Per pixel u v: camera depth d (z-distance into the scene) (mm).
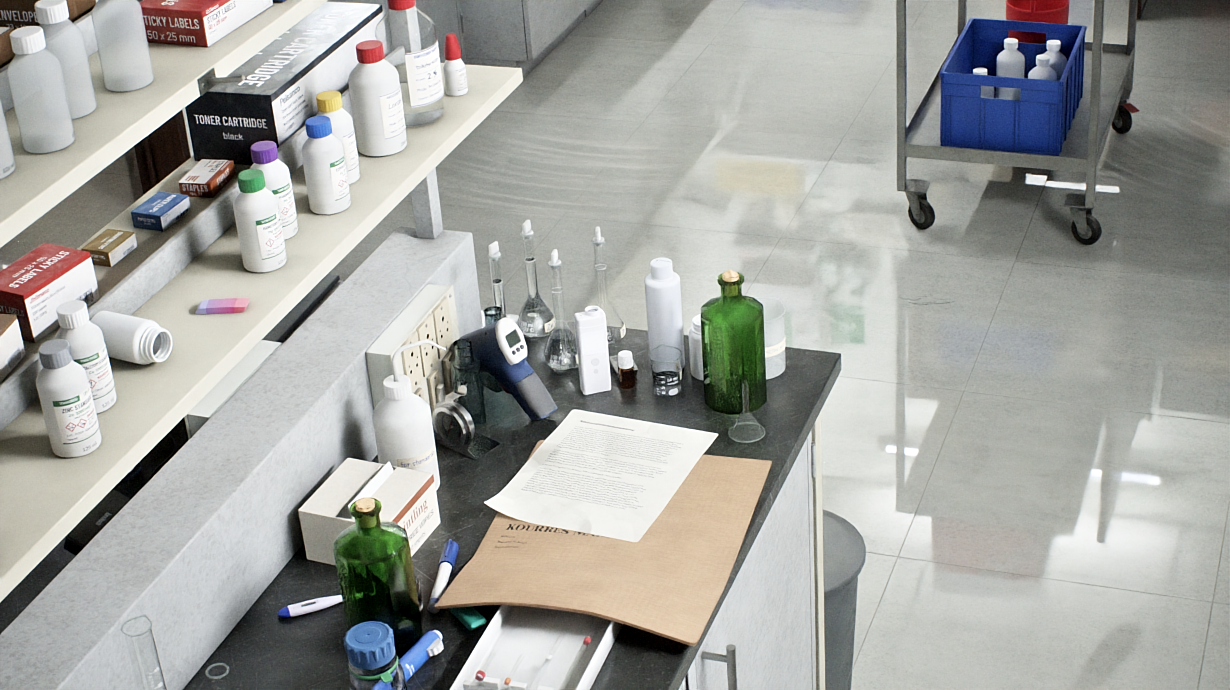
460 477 2603
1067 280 4754
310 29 2637
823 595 3028
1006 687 3460
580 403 2746
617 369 2798
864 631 3630
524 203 5356
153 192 2451
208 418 2476
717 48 6265
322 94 2389
